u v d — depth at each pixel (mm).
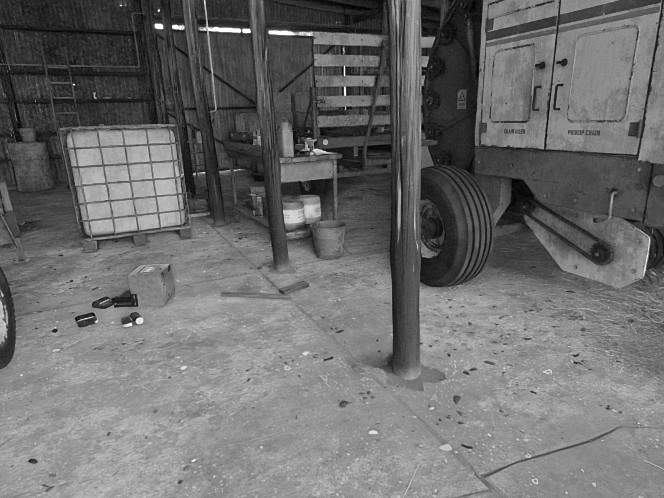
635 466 1577
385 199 6531
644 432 1737
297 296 3135
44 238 4968
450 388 2040
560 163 2486
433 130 3664
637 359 2226
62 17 8601
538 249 3980
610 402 1914
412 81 1748
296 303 3025
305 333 2599
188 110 10037
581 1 2250
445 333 2544
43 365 2363
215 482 1564
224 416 1904
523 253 3893
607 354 2280
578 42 2292
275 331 2636
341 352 2379
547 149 2541
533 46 2523
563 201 2505
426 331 2574
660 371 2122
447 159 3591
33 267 3978
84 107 9087
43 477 1620
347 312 2855
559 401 1929
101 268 3886
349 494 1495
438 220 3086
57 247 4591
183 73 9812
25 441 1806
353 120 5973
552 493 1476
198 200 5821
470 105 3360
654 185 2077
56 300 3220
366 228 4923
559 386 2032
